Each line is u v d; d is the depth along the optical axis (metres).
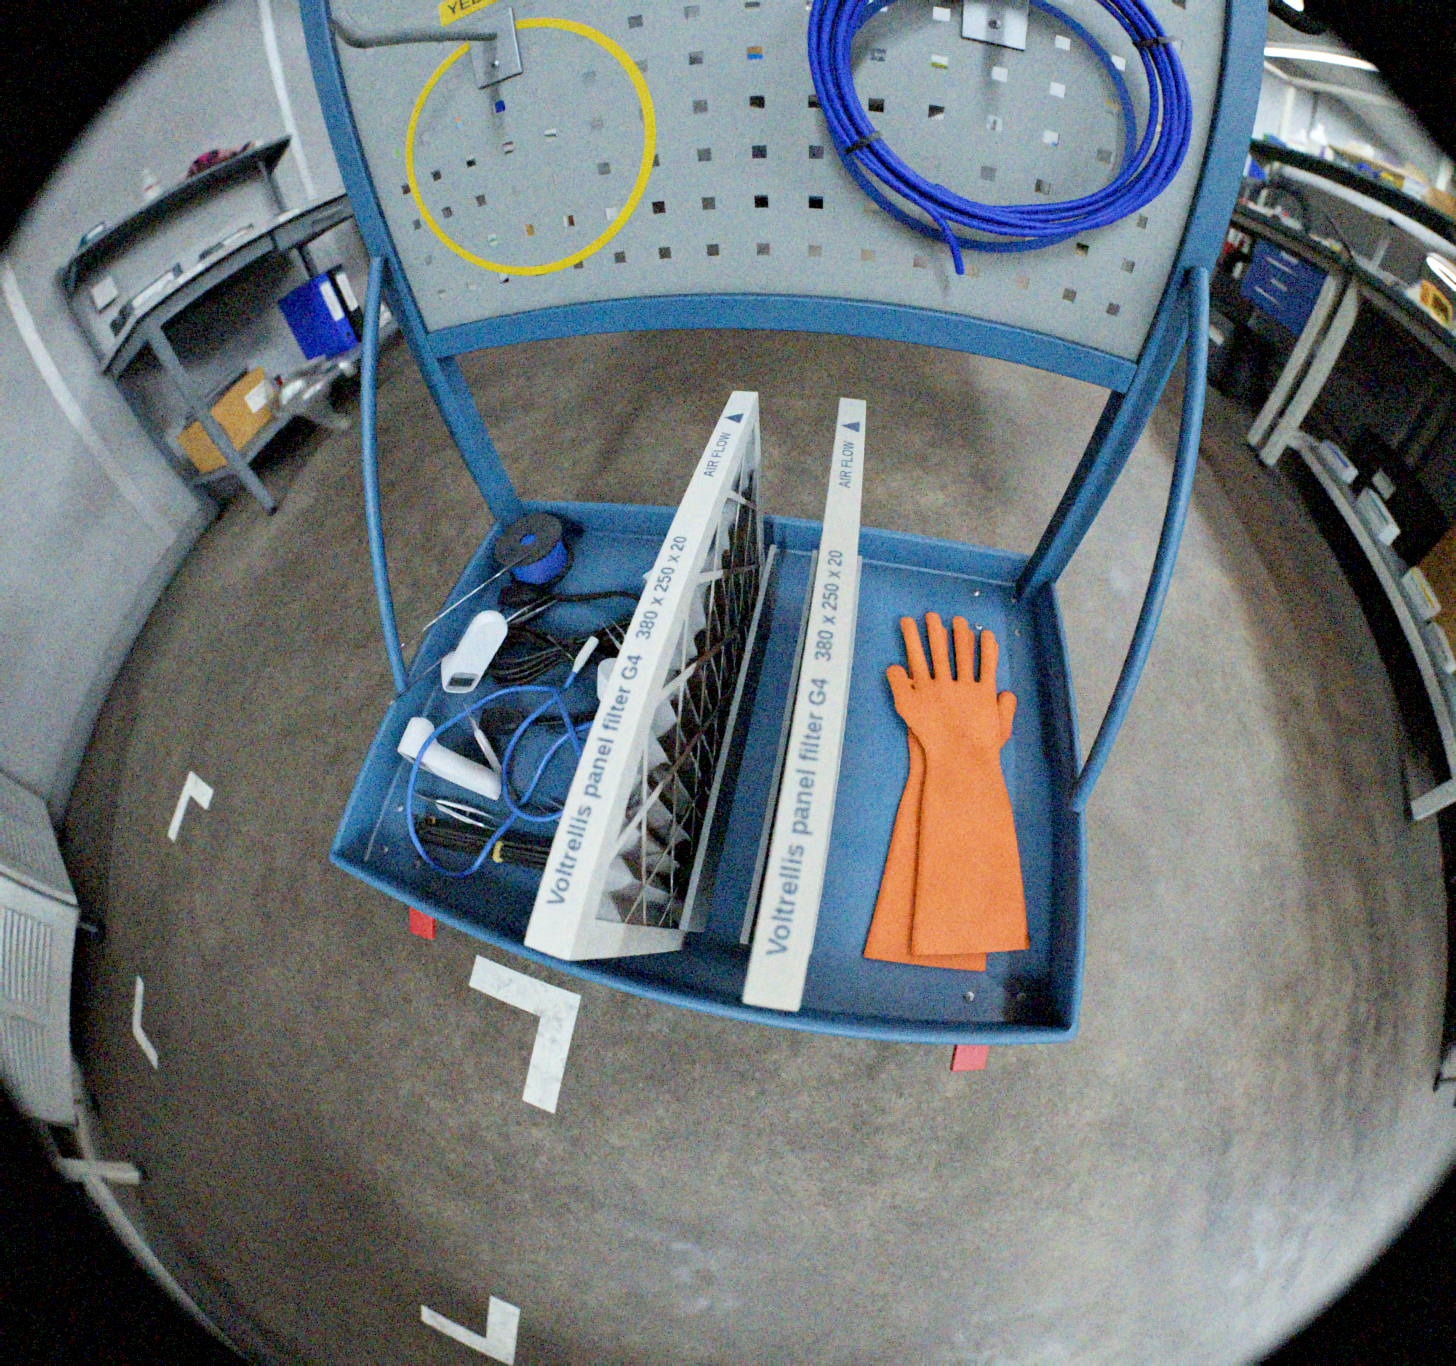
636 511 0.576
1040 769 0.434
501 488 0.545
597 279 0.314
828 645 0.223
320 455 1.133
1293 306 0.628
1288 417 0.785
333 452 1.124
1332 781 0.482
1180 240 0.178
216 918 0.444
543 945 0.159
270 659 0.711
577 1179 0.332
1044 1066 0.376
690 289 0.317
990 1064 0.388
